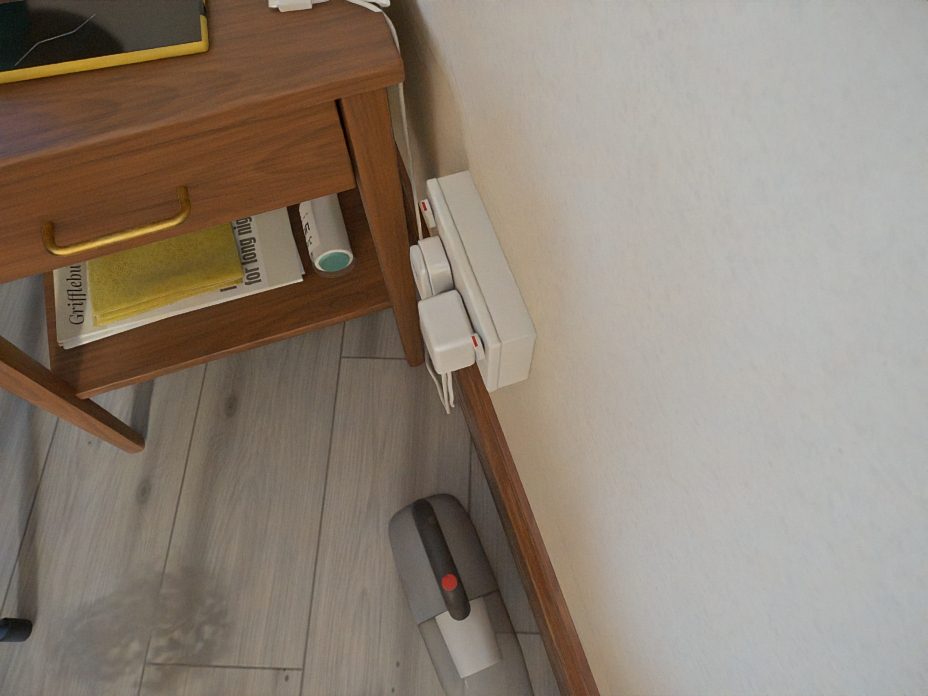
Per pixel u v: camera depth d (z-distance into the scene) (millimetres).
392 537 800
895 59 120
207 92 451
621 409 328
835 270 152
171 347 786
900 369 141
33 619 839
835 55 133
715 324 212
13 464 920
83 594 850
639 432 312
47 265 540
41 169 442
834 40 132
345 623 833
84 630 832
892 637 172
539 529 708
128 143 447
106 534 880
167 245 816
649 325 264
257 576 857
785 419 190
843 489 173
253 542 874
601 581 489
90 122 441
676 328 241
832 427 170
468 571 761
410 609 839
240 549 871
